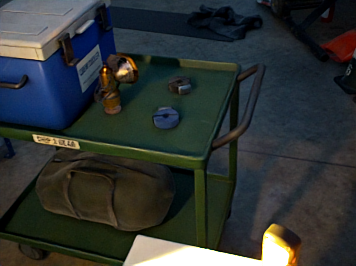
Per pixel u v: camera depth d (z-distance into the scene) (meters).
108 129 1.345
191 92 1.498
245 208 2.107
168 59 1.661
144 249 0.829
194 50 3.570
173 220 1.797
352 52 3.220
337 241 1.915
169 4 4.491
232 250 1.908
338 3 4.247
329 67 3.207
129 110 1.427
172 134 1.304
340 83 2.986
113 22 4.157
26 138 1.324
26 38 1.188
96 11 1.434
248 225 2.018
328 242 1.914
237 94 1.634
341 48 3.322
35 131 1.302
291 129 2.609
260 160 2.392
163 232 1.748
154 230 1.759
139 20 4.161
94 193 1.656
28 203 1.927
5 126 1.390
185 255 0.812
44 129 1.364
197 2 4.493
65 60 1.271
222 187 1.941
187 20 3.980
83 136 1.322
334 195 2.144
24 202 1.933
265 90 2.992
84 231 1.776
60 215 1.856
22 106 1.329
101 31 1.487
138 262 0.805
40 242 1.701
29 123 1.368
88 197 1.665
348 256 1.848
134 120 1.377
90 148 1.262
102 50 1.515
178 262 0.800
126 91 1.528
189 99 1.461
